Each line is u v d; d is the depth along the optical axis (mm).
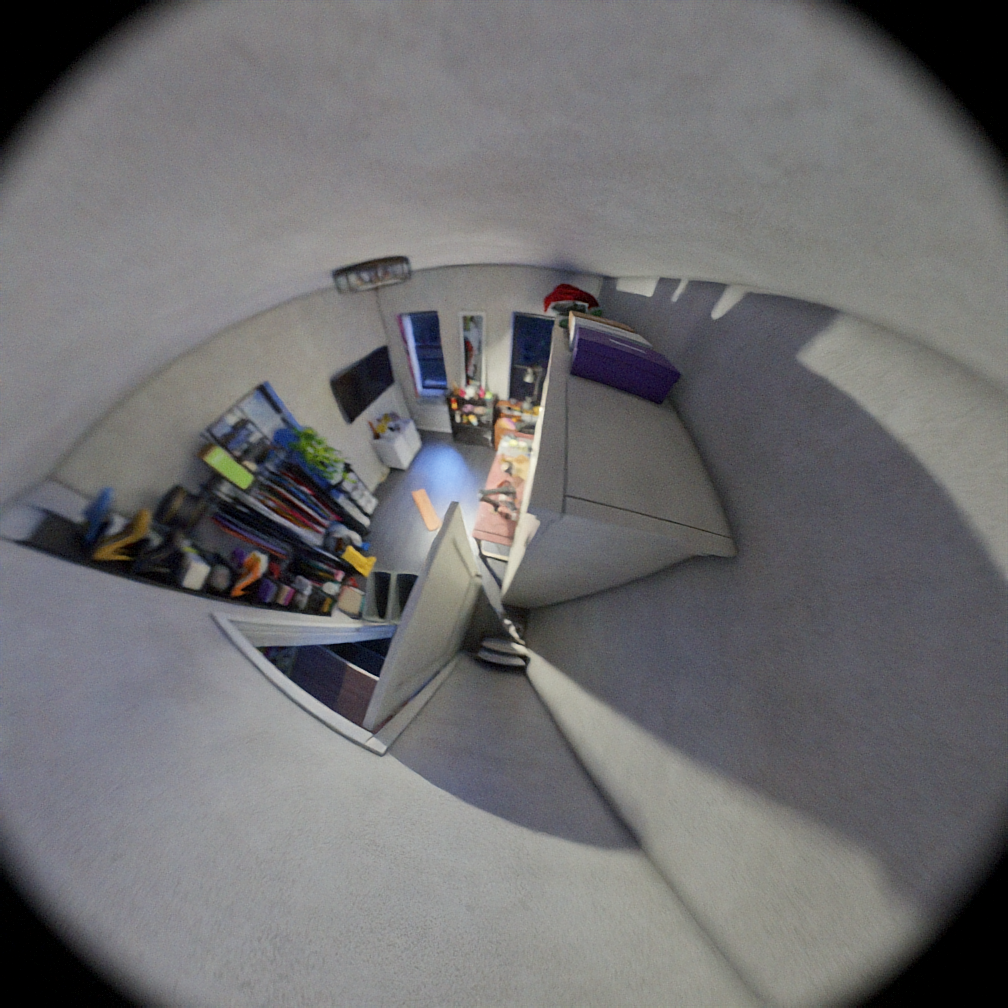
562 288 1196
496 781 325
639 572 531
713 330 305
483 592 2525
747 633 190
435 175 88
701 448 394
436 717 614
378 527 2927
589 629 814
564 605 1259
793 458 161
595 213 161
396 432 3025
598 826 171
